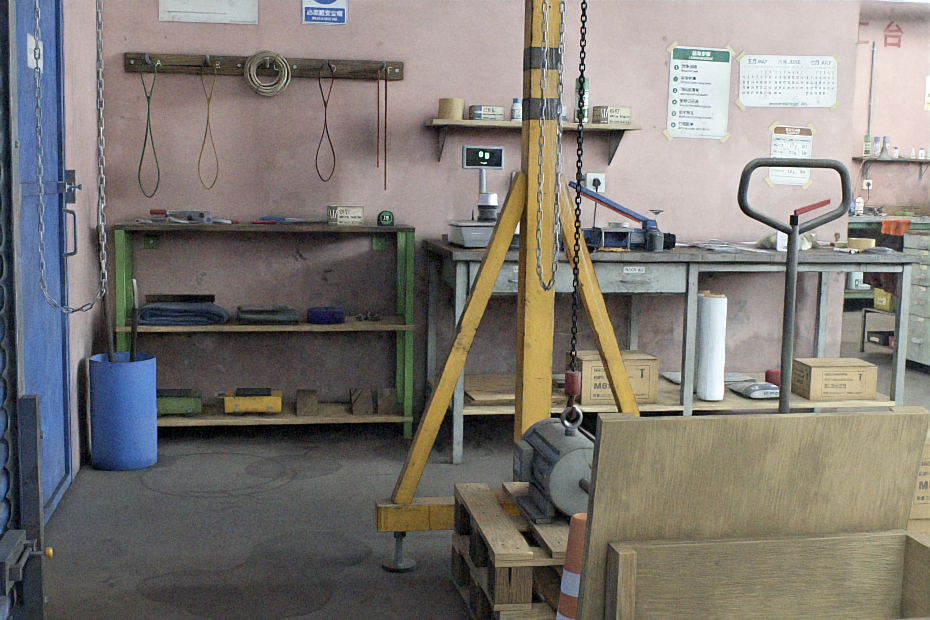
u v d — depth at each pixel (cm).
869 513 188.1
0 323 266.2
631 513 180.0
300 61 495.0
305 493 406.5
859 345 799.9
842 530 188.3
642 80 525.6
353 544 351.8
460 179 516.1
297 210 504.8
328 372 516.1
